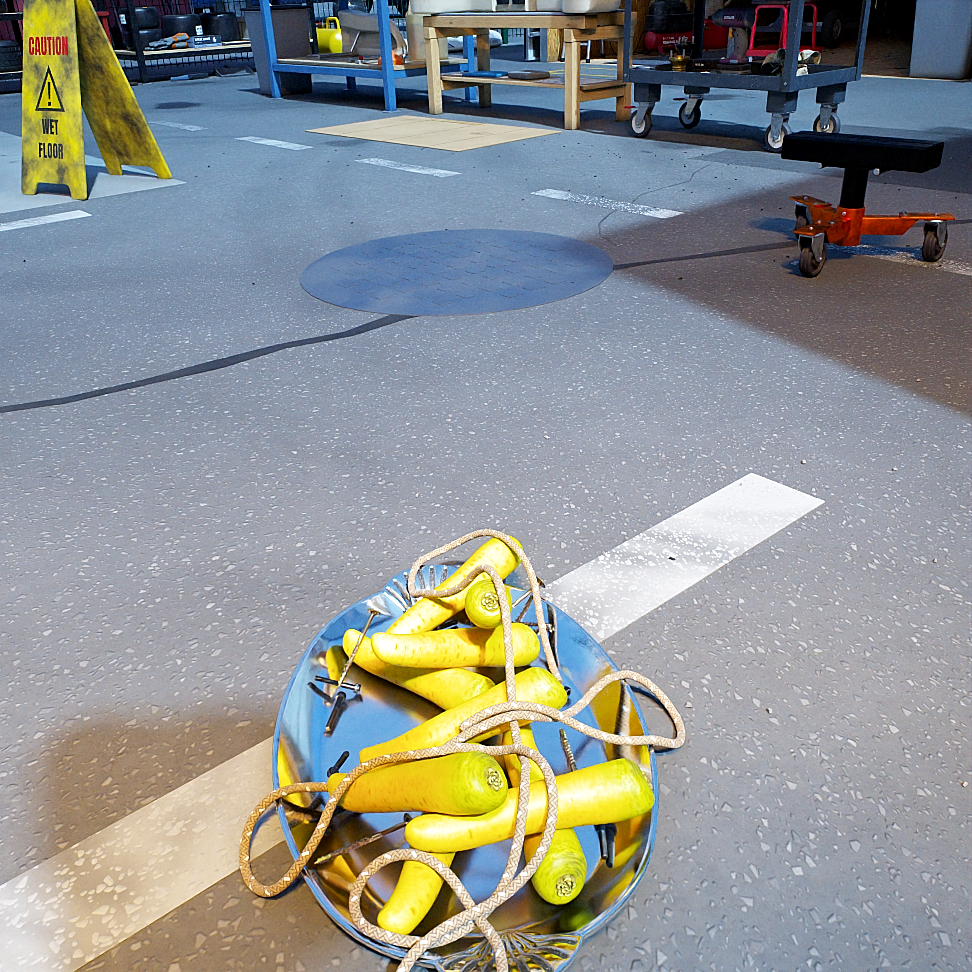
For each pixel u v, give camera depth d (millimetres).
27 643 888
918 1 4810
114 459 1234
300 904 624
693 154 3135
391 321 1696
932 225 1888
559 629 845
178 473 1191
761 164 2926
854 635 853
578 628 834
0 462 1239
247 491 1141
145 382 1474
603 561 974
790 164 2908
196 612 922
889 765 713
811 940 587
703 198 2521
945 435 1206
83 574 991
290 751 723
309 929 607
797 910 606
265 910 621
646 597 914
